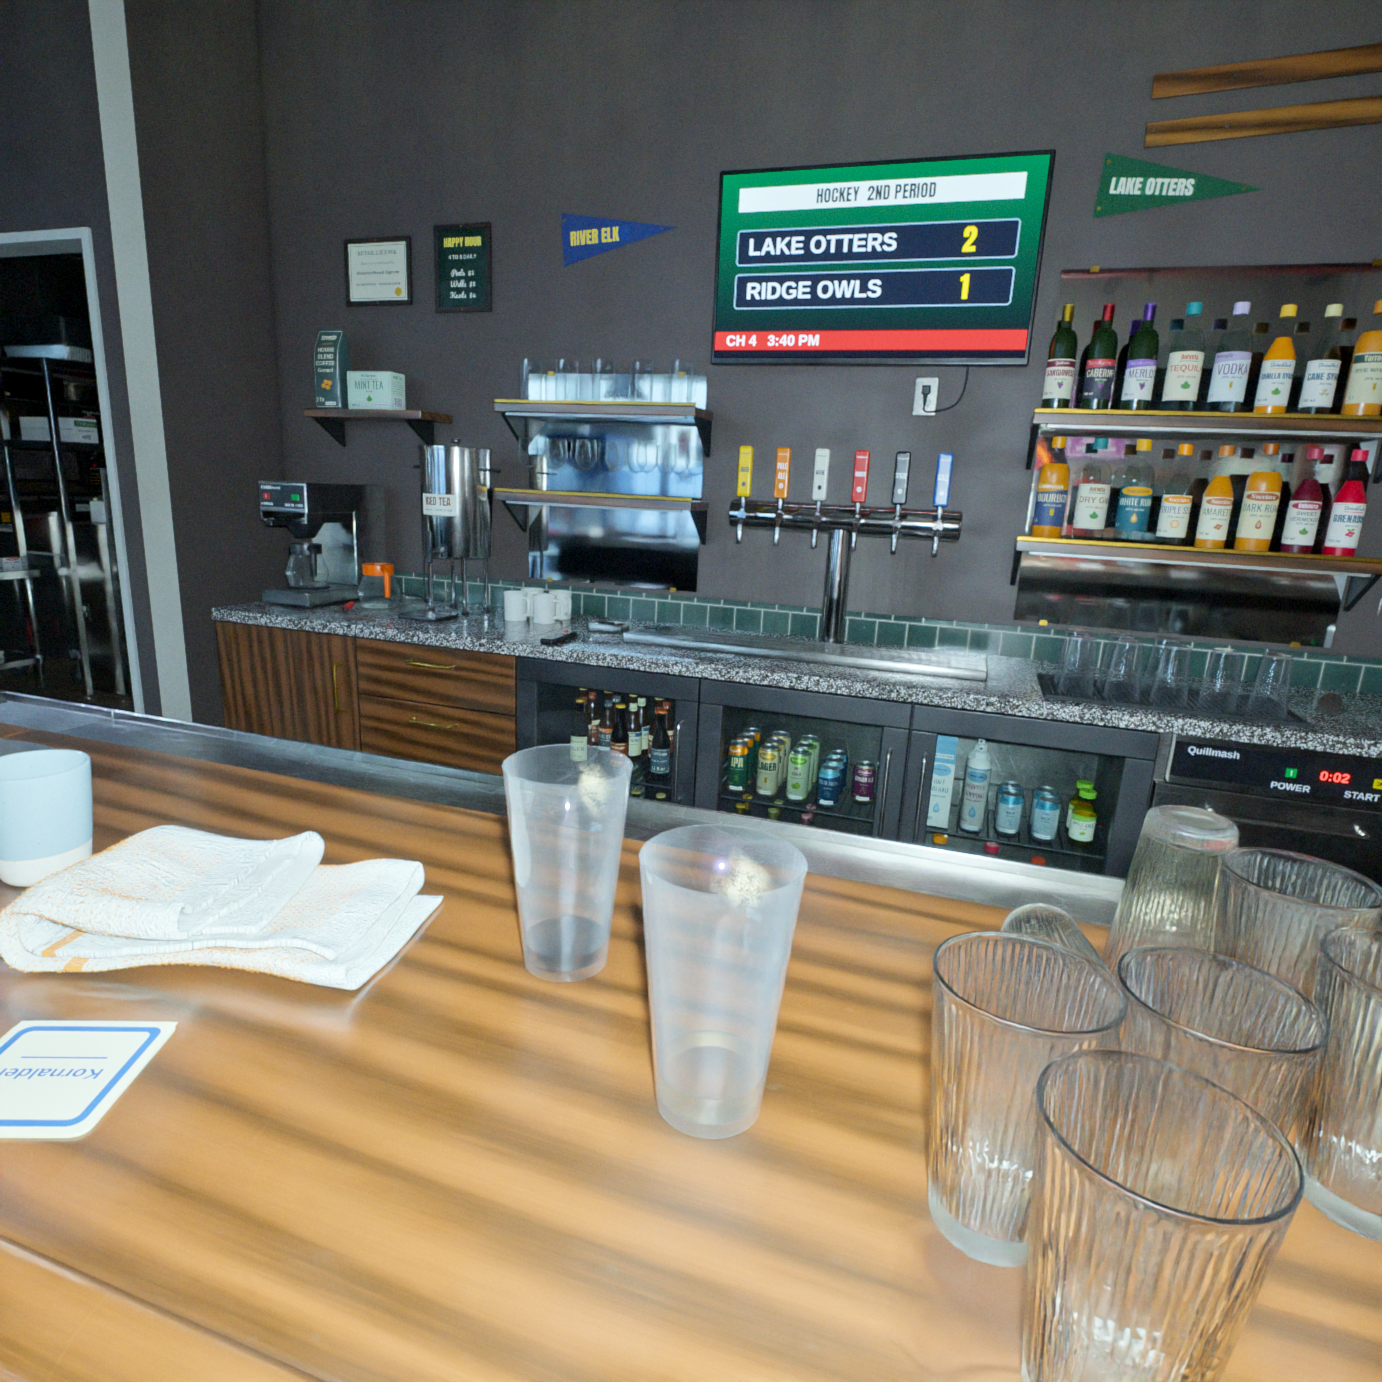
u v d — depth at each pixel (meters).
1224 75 2.240
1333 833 1.968
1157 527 2.424
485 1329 0.341
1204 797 2.083
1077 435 2.542
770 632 2.972
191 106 2.907
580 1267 0.370
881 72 2.504
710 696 2.416
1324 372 2.192
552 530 3.161
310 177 3.171
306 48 3.065
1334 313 2.174
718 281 2.685
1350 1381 0.335
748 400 2.836
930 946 0.651
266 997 0.548
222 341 3.141
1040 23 2.355
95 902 0.561
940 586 2.768
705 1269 0.372
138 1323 0.322
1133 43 2.298
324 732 2.902
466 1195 0.404
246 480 3.321
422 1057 0.499
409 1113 0.455
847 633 2.887
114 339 2.791
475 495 2.930
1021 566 2.671
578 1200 0.405
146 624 3.021
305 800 0.878
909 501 2.742
